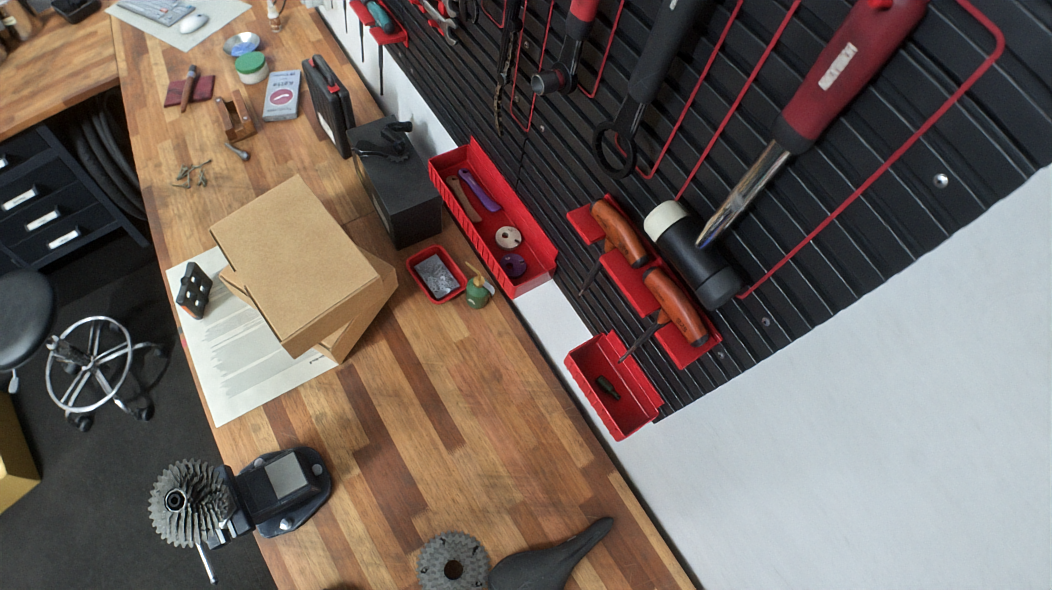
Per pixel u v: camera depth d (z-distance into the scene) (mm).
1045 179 211
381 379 1009
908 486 387
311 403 970
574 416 1020
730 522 714
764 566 676
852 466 445
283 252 912
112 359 1594
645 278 512
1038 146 191
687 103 402
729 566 777
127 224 1819
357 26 1255
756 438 573
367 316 1021
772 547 636
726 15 328
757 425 561
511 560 851
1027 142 196
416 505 910
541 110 615
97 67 1325
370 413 976
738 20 323
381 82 1016
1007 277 253
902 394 362
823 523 518
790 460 531
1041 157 192
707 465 706
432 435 972
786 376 484
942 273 294
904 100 253
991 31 187
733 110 364
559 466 972
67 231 1649
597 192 593
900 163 274
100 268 1901
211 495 656
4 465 1340
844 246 331
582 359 761
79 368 1702
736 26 325
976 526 331
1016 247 241
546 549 874
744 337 486
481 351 1060
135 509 1519
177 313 1014
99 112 1473
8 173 1315
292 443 931
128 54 1360
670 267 534
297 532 860
